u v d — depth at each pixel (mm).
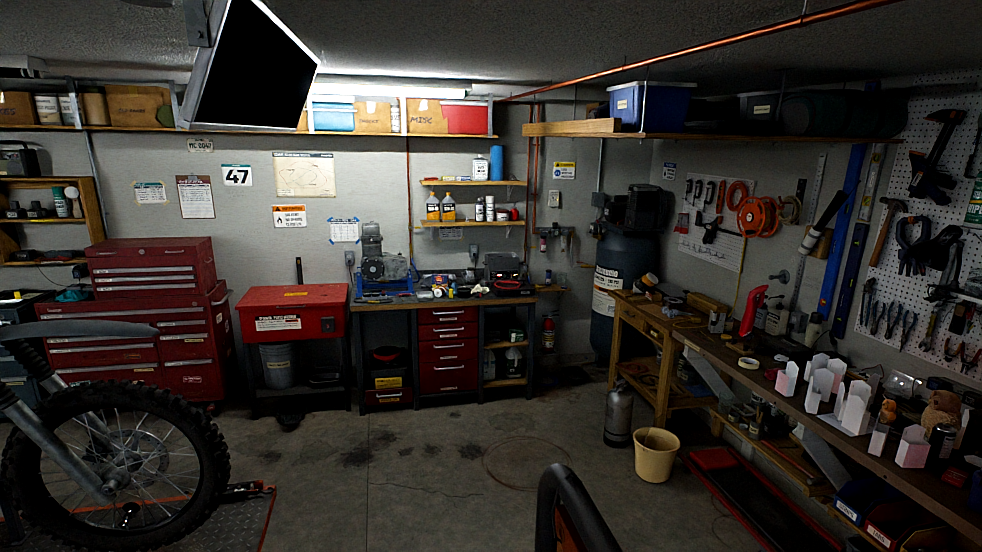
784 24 1206
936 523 2118
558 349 4934
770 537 2712
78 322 1696
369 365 4075
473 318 3957
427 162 4156
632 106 2371
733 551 2738
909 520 2292
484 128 3849
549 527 498
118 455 1905
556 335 4884
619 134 2244
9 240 3593
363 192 4114
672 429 3883
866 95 2217
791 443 2884
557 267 4680
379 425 3853
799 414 2257
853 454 2003
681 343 3445
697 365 3218
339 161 4006
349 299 4342
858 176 2609
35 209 3534
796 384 2501
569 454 3548
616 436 3594
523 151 4302
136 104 3322
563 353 4959
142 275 3497
